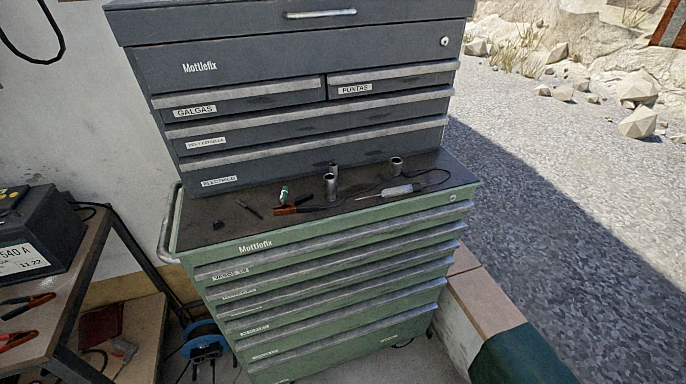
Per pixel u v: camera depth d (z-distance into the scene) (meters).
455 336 1.222
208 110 0.568
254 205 0.667
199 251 0.573
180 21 0.471
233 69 0.538
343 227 0.667
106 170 0.918
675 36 0.377
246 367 0.937
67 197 0.923
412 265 0.858
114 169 0.924
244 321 0.746
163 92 0.524
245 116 0.593
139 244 1.118
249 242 0.605
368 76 0.608
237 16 0.492
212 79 0.537
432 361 1.304
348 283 0.809
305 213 0.645
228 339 0.811
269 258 0.622
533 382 0.867
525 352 0.945
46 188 0.757
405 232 0.751
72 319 0.707
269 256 0.622
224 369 1.290
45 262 0.727
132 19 0.451
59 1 0.627
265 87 0.557
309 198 0.674
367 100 0.645
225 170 0.655
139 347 1.106
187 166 0.601
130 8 0.443
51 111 0.781
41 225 0.706
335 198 0.675
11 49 0.638
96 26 0.709
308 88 0.584
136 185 0.978
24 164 0.835
